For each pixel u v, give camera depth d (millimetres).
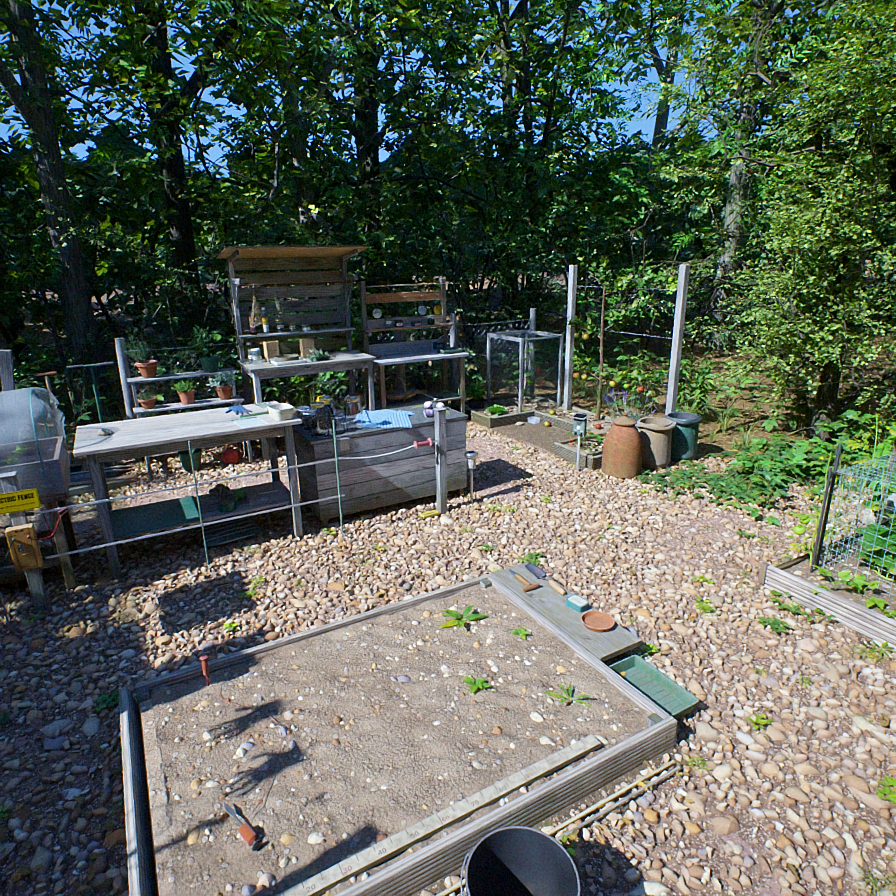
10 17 5018
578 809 1855
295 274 5444
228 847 1661
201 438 3297
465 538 3669
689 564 3317
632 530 3743
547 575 3225
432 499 4276
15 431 4629
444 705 2179
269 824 1725
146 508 3609
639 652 2600
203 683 2317
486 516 4003
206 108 5626
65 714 2307
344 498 3862
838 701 2288
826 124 4818
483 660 2410
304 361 5175
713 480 4531
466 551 3511
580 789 1865
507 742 2004
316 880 1551
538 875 1529
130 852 1624
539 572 3027
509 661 2406
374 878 1541
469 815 1741
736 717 2213
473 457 4047
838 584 2926
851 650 2574
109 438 3205
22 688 2431
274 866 1609
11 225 5650
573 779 1833
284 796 1822
